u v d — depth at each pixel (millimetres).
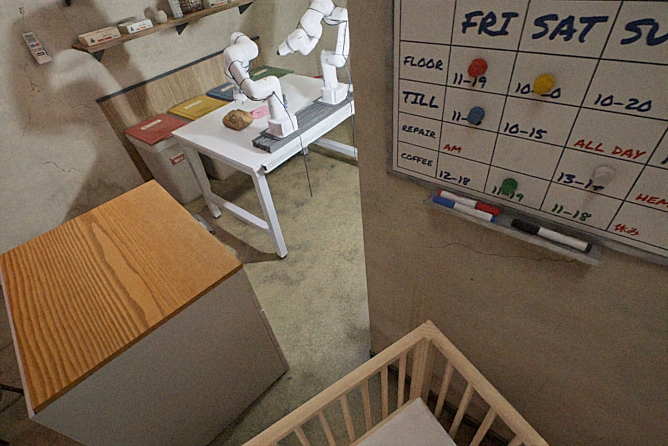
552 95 509
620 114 471
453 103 612
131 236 1268
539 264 718
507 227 649
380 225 978
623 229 558
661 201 502
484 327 957
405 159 758
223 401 1369
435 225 841
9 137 2043
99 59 2225
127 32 2186
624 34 422
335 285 1961
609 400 823
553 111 520
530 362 922
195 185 2694
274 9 3176
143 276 1111
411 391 1170
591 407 877
